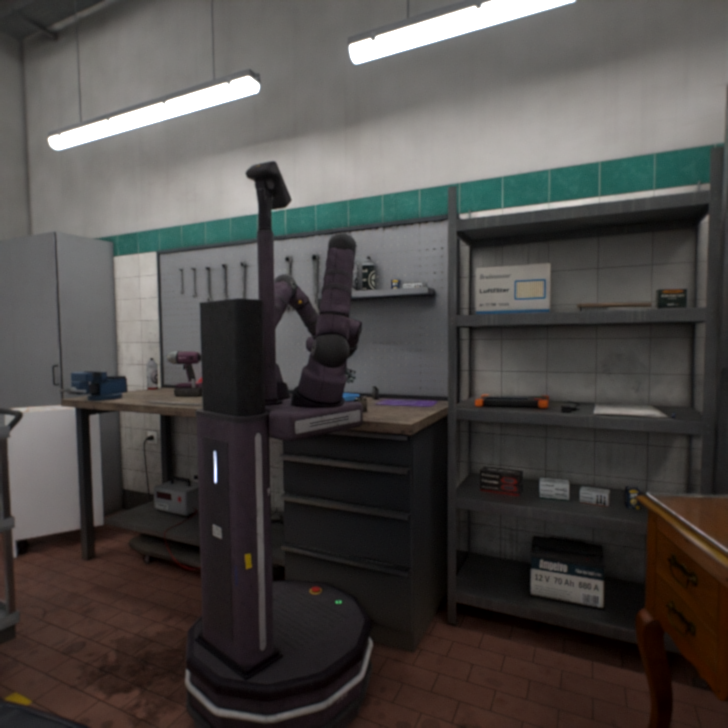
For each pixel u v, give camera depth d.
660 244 1.935
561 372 2.122
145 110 2.467
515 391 2.212
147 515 2.750
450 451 1.955
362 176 2.491
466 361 2.302
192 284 2.997
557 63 2.067
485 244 2.224
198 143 2.953
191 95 2.330
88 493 2.617
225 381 1.368
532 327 2.164
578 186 2.051
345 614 1.643
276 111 2.696
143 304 3.227
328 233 2.559
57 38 3.465
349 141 2.512
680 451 1.945
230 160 2.855
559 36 2.058
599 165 2.013
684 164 1.885
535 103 2.114
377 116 2.437
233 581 1.363
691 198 1.561
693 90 1.866
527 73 2.121
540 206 2.121
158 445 3.240
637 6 1.930
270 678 1.335
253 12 2.726
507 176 2.174
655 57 1.914
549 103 2.090
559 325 2.106
